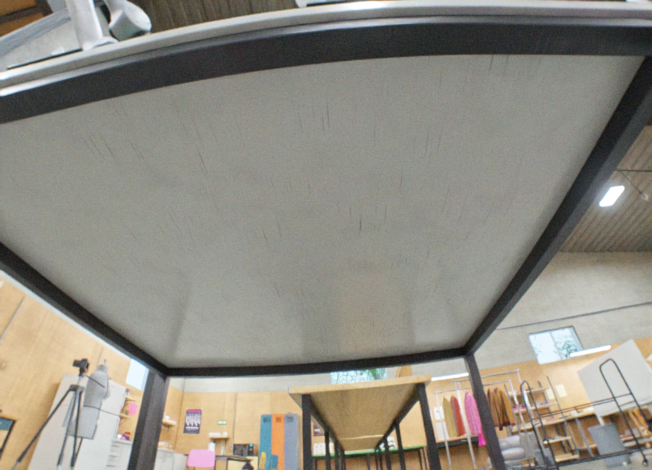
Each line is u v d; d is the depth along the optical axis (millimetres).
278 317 834
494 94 385
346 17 313
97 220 523
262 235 577
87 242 567
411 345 1060
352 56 314
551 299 8531
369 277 704
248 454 6356
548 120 415
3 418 2772
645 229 8359
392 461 6391
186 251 602
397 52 312
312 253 625
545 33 293
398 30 295
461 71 362
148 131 401
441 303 827
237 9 5187
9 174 429
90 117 375
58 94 313
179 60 304
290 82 367
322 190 502
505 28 291
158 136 408
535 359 7486
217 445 6870
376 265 669
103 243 572
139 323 846
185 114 388
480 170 484
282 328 889
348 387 1438
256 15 326
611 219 8224
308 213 539
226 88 367
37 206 486
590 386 4818
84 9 468
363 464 6410
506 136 436
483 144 446
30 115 328
